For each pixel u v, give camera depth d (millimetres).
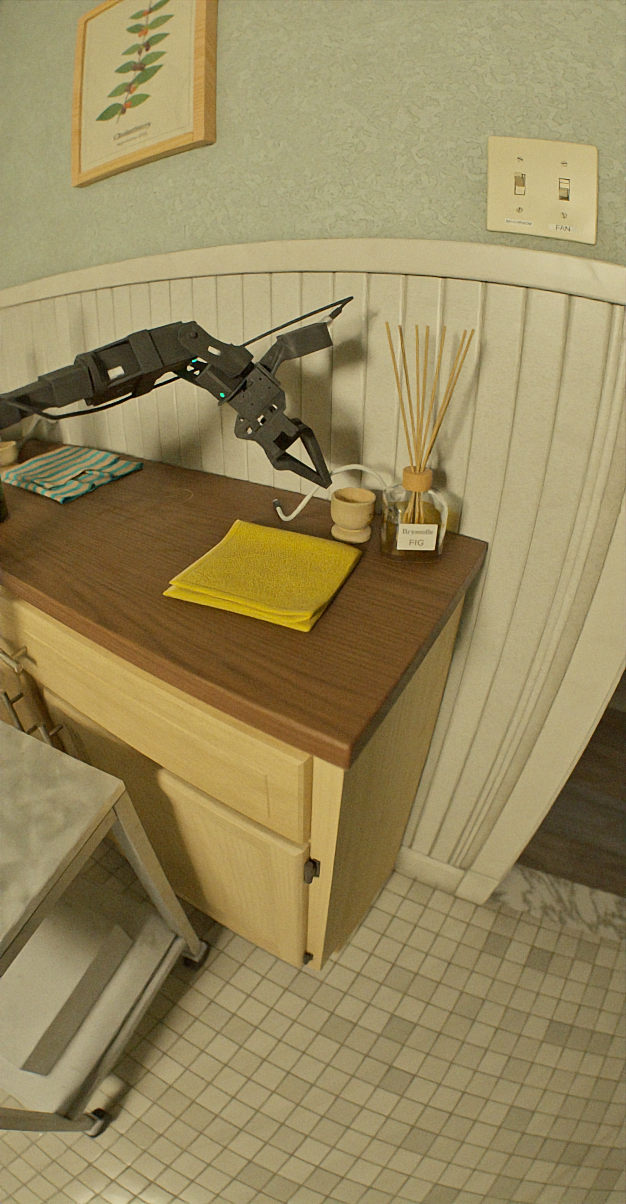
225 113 487
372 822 602
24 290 824
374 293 538
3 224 787
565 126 328
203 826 600
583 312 429
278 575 515
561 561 571
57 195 686
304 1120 549
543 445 521
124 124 537
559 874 984
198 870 718
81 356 399
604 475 497
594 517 524
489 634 670
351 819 492
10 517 662
